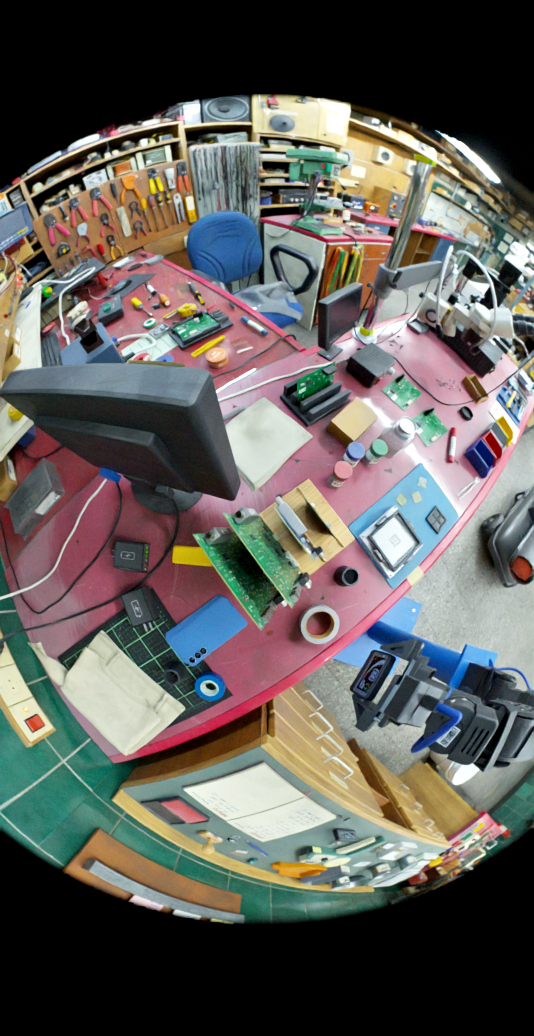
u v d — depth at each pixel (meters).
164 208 0.631
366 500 0.500
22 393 0.183
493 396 0.587
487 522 1.246
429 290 1.956
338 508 0.497
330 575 0.468
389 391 0.559
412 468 0.518
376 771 0.689
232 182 0.575
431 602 1.198
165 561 0.472
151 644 0.431
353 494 0.503
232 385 0.562
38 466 0.468
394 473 0.514
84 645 0.422
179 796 0.286
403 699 0.156
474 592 1.200
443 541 0.481
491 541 1.133
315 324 1.631
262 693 0.415
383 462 0.520
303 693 0.838
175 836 0.217
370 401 0.556
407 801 0.488
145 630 0.437
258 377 0.568
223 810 0.274
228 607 0.449
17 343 0.343
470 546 1.266
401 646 0.283
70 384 0.177
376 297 0.460
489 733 0.099
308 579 0.378
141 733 0.362
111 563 0.469
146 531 0.485
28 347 0.343
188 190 0.560
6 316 0.256
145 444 0.224
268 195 0.806
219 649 0.435
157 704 0.390
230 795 0.290
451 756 0.110
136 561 0.441
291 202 0.899
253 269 1.051
